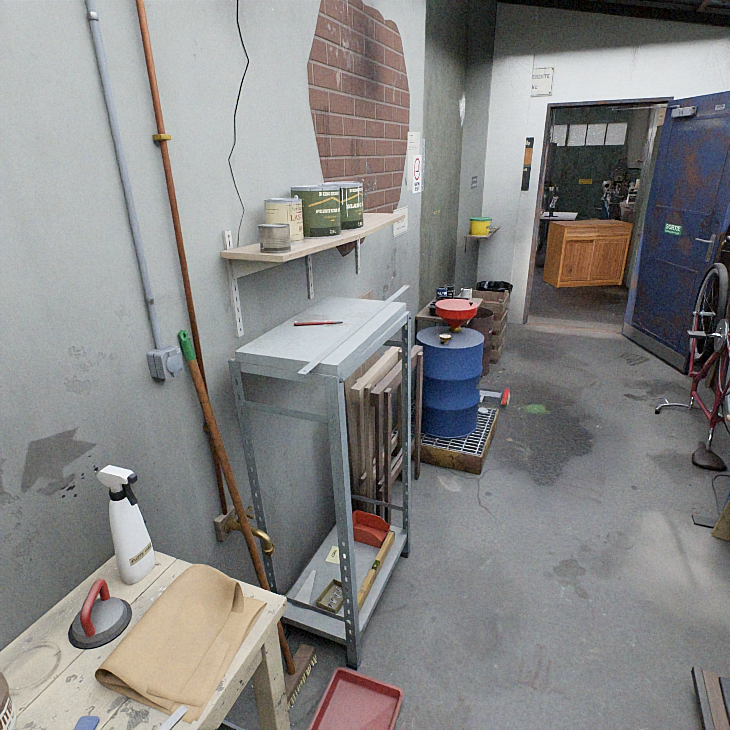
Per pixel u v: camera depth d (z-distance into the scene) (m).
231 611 0.984
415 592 2.020
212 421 1.333
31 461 0.942
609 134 11.367
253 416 1.629
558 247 6.396
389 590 2.031
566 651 1.769
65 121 0.914
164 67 1.103
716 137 3.483
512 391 3.703
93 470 1.078
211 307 1.361
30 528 0.962
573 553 2.200
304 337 1.406
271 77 1.466
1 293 0.853
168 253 1.190
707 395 3.584
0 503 0.901
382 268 2.542
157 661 0.881
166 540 1.324
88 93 0.948
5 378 0.879
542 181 4.628
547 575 2.088
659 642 1.795
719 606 1.931
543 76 4.270
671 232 3.994
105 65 0.952
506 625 1.871
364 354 1.379
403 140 2.563
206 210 1.290
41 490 0.970
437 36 3.542
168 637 0.916
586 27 4.036
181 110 1.166
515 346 4.562
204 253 1.306
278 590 1.965
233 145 1.352
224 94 1.292
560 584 2.042
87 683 0.874
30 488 0.950
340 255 2.065
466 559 2.179
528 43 4.212
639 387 3.726
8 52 0.811
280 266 1.654
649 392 3.646
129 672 0.847
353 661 1.713
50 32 0.867
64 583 1.050
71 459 1.022
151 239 1.137
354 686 1.663
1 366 0.869
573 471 2.763
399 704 1.565
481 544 2.261
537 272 7.351
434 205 4.079
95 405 1.059
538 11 4.110
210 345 1.380
